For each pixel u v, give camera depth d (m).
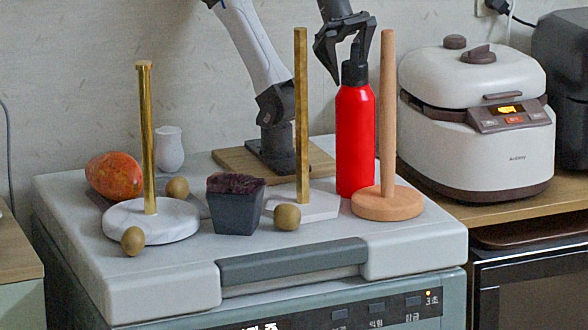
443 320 2.859
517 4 3.478
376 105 3.427
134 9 3.165
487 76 3.121
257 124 3.079
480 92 3.111
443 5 3.413
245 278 2.682
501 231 3.301
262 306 2.721
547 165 3.146
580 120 3.223
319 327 2.768
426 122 3.154
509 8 3.473
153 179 2.792
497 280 3.156
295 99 2.830
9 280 2.736
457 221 2.837
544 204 3.144
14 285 2.746
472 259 3.174
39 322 2.784
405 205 2.843
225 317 2.697
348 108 2.891
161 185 3.028
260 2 3.258
